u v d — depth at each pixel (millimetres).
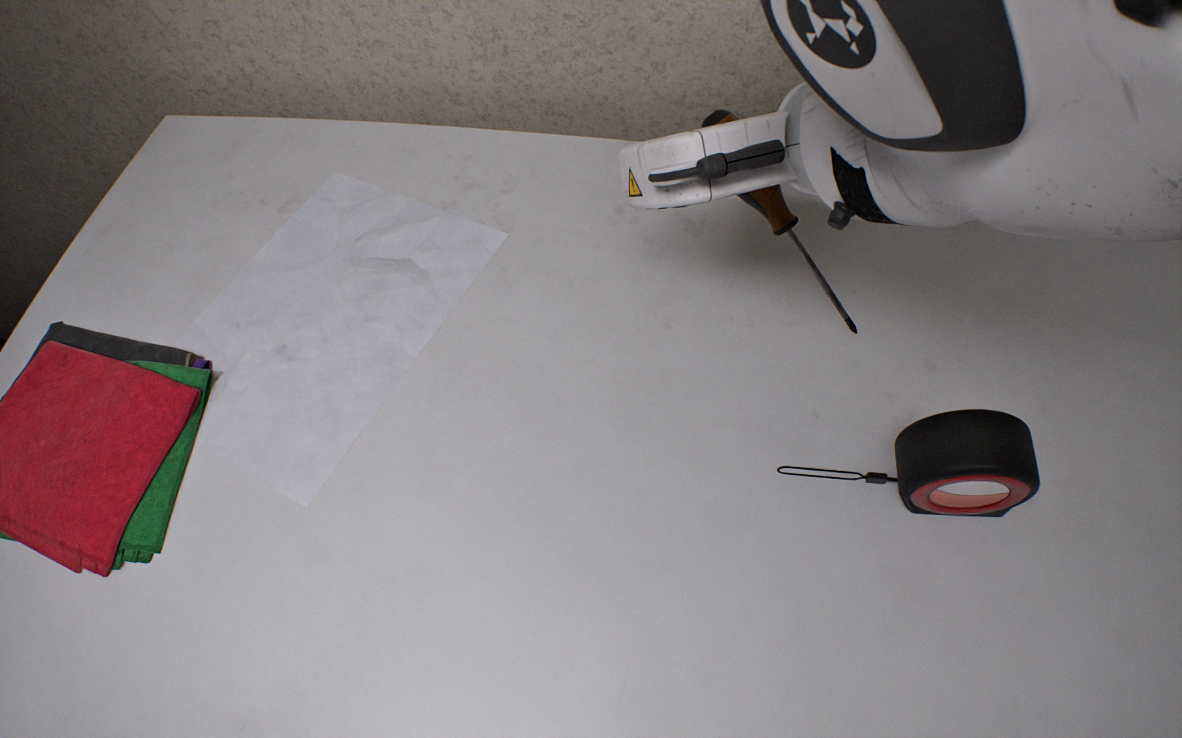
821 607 412
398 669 399
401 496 459
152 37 666
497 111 705
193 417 488
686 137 305
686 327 530
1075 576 414
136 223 615
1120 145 154
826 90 204
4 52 692
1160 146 145
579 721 381
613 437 479
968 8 148
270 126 685
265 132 679
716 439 477
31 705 380
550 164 636
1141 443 463
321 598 423
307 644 407
